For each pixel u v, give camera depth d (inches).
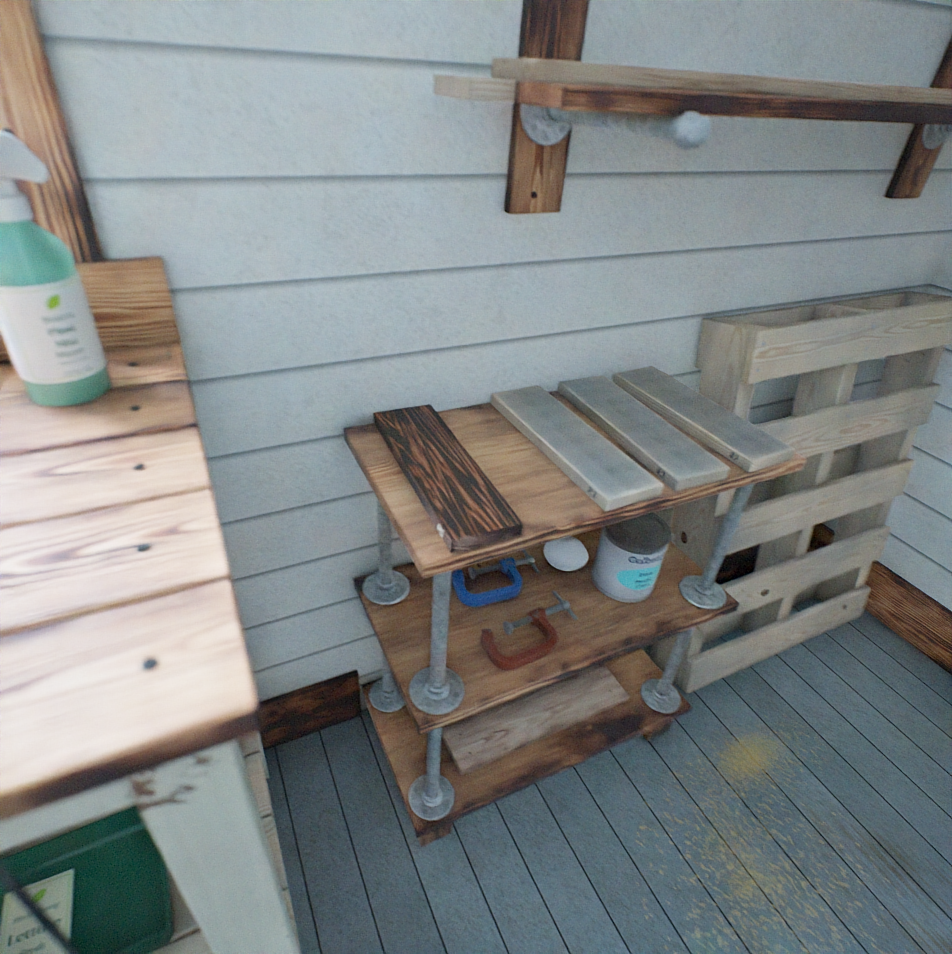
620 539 37.85
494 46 26.85
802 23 32.82
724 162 35.61
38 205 22.44
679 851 42.20
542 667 35.37
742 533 46.16
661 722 46.40
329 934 37.10
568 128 29.35
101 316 25.09
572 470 30.43
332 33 24.05
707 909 39.35
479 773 41.99
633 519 39.84
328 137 25.99
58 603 14.16
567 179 31.87
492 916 38.36
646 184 34.13
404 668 34.77
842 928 38.89
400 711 45.63
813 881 41.09
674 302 40.04
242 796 15.64
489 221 31.28
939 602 56.42
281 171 25.93
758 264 41.48
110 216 24.19
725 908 39.45
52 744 11.33
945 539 54.82
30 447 19.40
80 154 22.74
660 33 29.75
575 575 41.96
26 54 20.15
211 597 14.57
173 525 16.68
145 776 13.64
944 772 48.23
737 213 38.18
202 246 26.19
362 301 30.68
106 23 21.10
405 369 33.96
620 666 50.23
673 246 37.41
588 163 31.89
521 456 32.33
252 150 25.05
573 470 30.35
